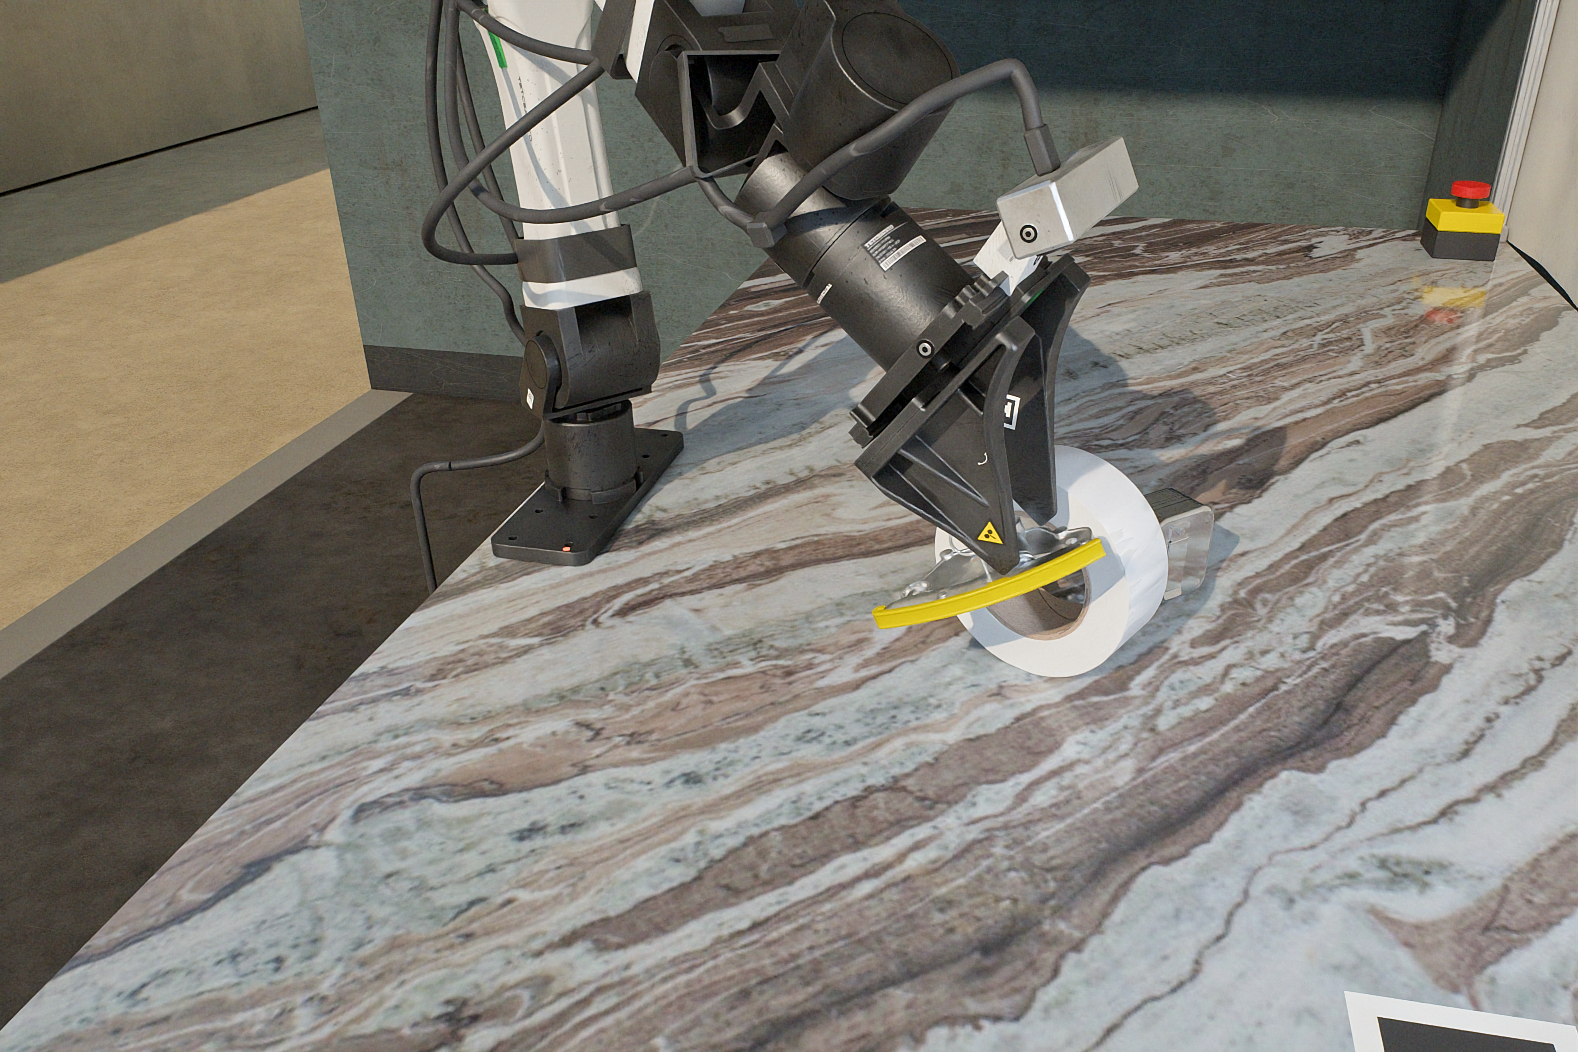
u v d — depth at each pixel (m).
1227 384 1.029
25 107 5.914
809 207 0.519
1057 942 0.488
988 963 0.479
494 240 3.007
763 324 1.196
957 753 0.597
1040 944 0.487
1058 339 0.553
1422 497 0.834
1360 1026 0.447
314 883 0.526
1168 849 0.534
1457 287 1.266
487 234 3.004
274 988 0.474
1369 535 0.787
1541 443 0.910
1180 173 2.509
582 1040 0.451
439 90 2.862
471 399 3.233
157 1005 0.467
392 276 3.134
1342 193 2.442
